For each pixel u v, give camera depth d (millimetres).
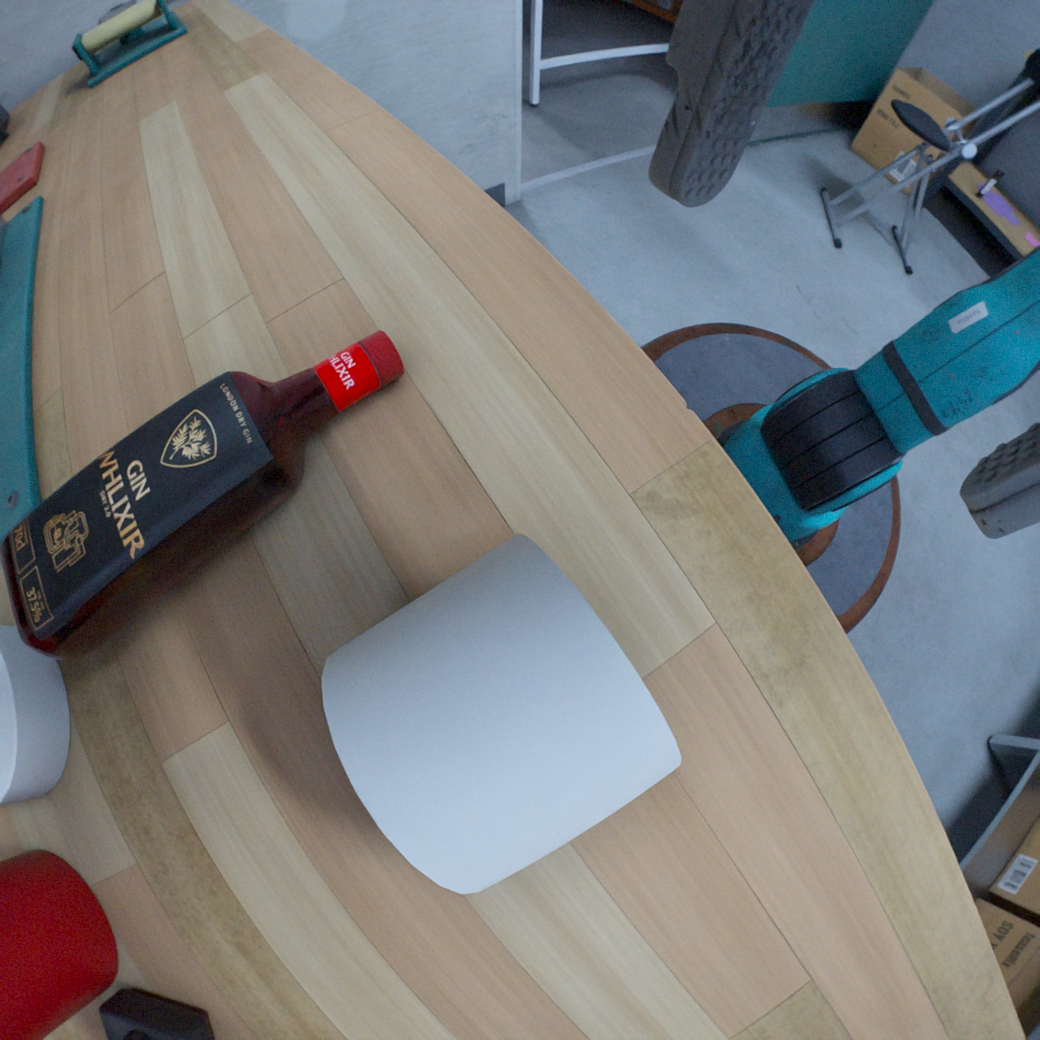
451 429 168
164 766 137
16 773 107
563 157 1429
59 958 85
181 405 133
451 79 838
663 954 121
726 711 143
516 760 75
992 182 1072
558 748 76
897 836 127
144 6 275
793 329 1236
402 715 79
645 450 166
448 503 161
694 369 691
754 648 148
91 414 174
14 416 167
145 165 230
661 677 147
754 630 150
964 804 874
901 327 1260
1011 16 679
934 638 1002
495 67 854
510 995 118
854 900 122
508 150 1140
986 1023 93
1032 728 912
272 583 155
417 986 118
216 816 133
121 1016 89
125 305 191
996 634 996
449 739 76
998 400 272
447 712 78
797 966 116
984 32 815
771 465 512
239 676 146
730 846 131
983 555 1058
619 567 156
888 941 115
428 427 168
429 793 74
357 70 707
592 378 173
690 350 699
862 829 129
